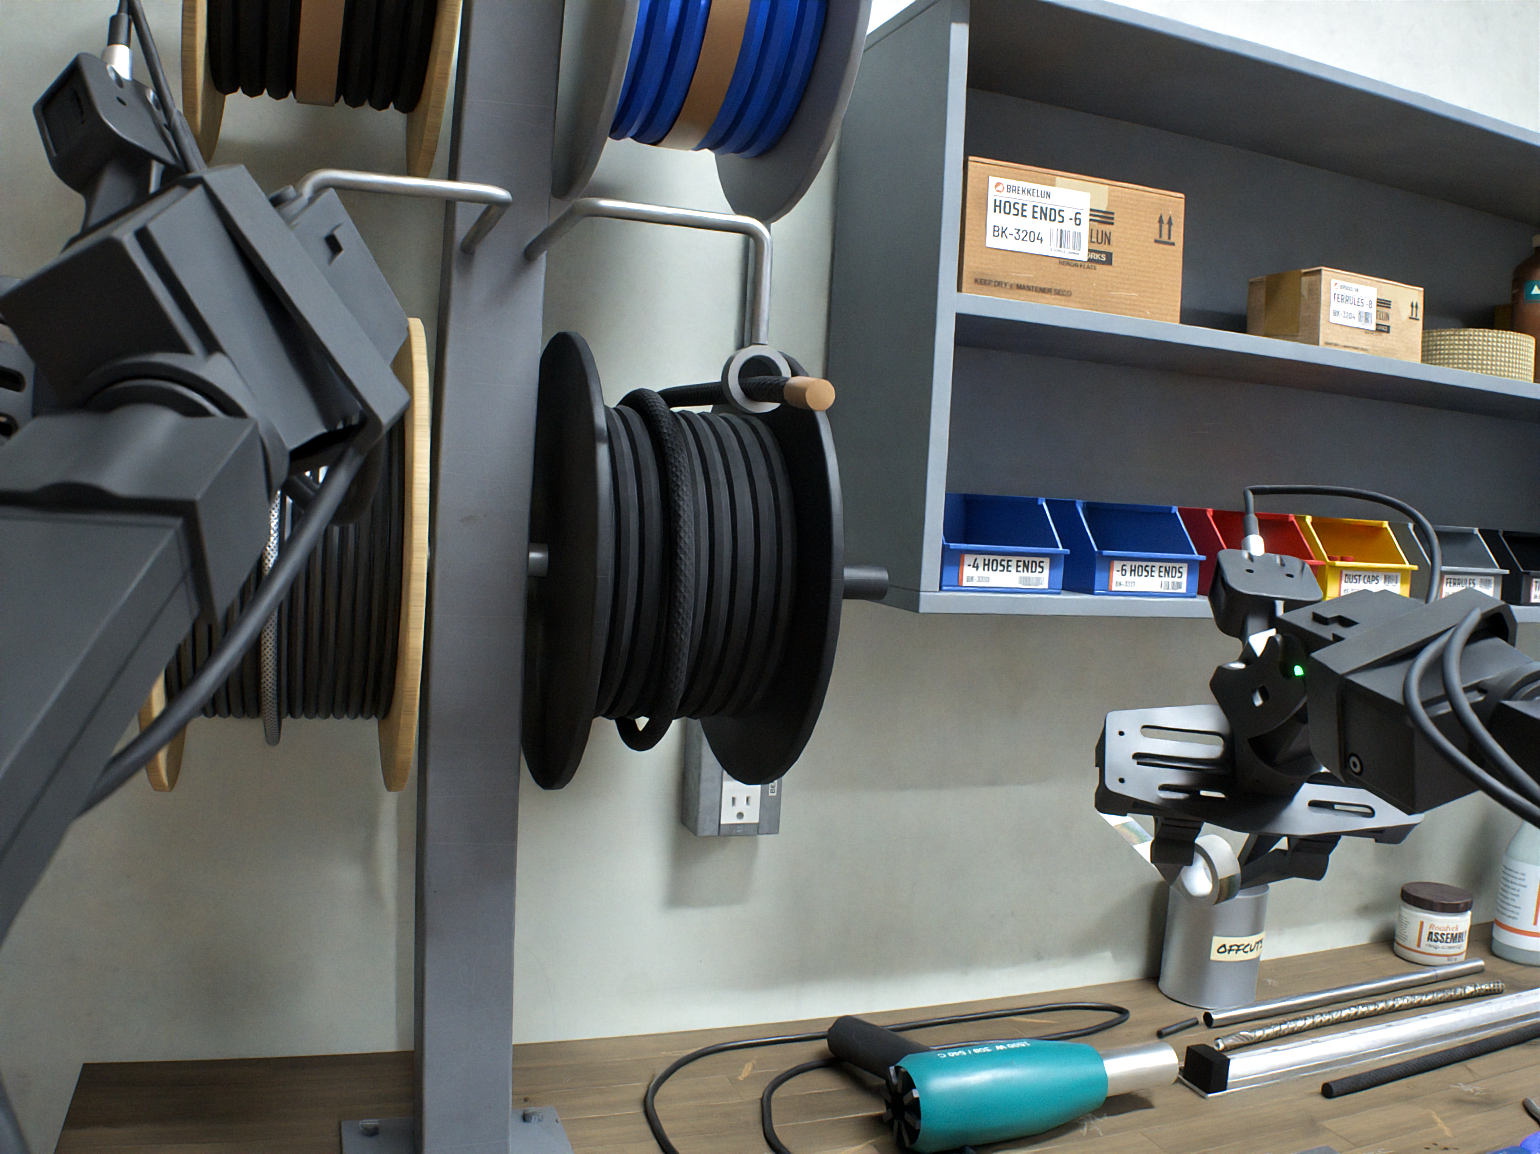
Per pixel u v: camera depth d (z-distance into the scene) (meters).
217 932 0.968
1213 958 1.188
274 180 0.946
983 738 1.198
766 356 0.674
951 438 1.144
